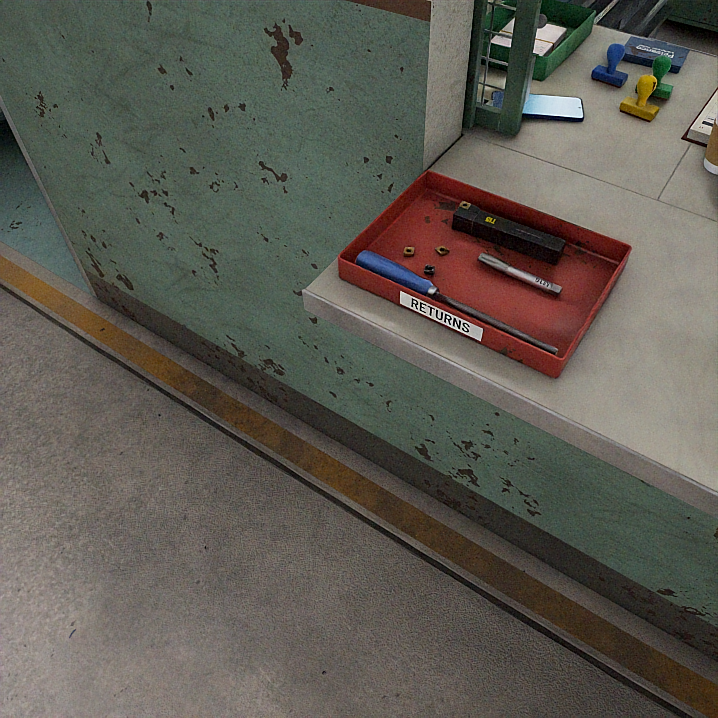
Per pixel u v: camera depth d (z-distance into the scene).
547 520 1.420
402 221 0.875
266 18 0.928
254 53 0.990
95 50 1.227
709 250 0.827
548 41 1.166
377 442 1.656
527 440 1.260
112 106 1.326
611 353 0.723
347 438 1.747
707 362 0.711
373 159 0.996
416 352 0.743
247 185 1.236
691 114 1.036
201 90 1.124
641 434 0.654
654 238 0.844
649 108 1.017
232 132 1.153
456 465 1.494
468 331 0.732
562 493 1.313
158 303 1.892
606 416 0.670
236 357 1.820
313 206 1.161
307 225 1.210
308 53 0.928
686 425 0.659
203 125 1.189
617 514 1.248
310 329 1.467
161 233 1.581
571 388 0.694
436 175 0.891
